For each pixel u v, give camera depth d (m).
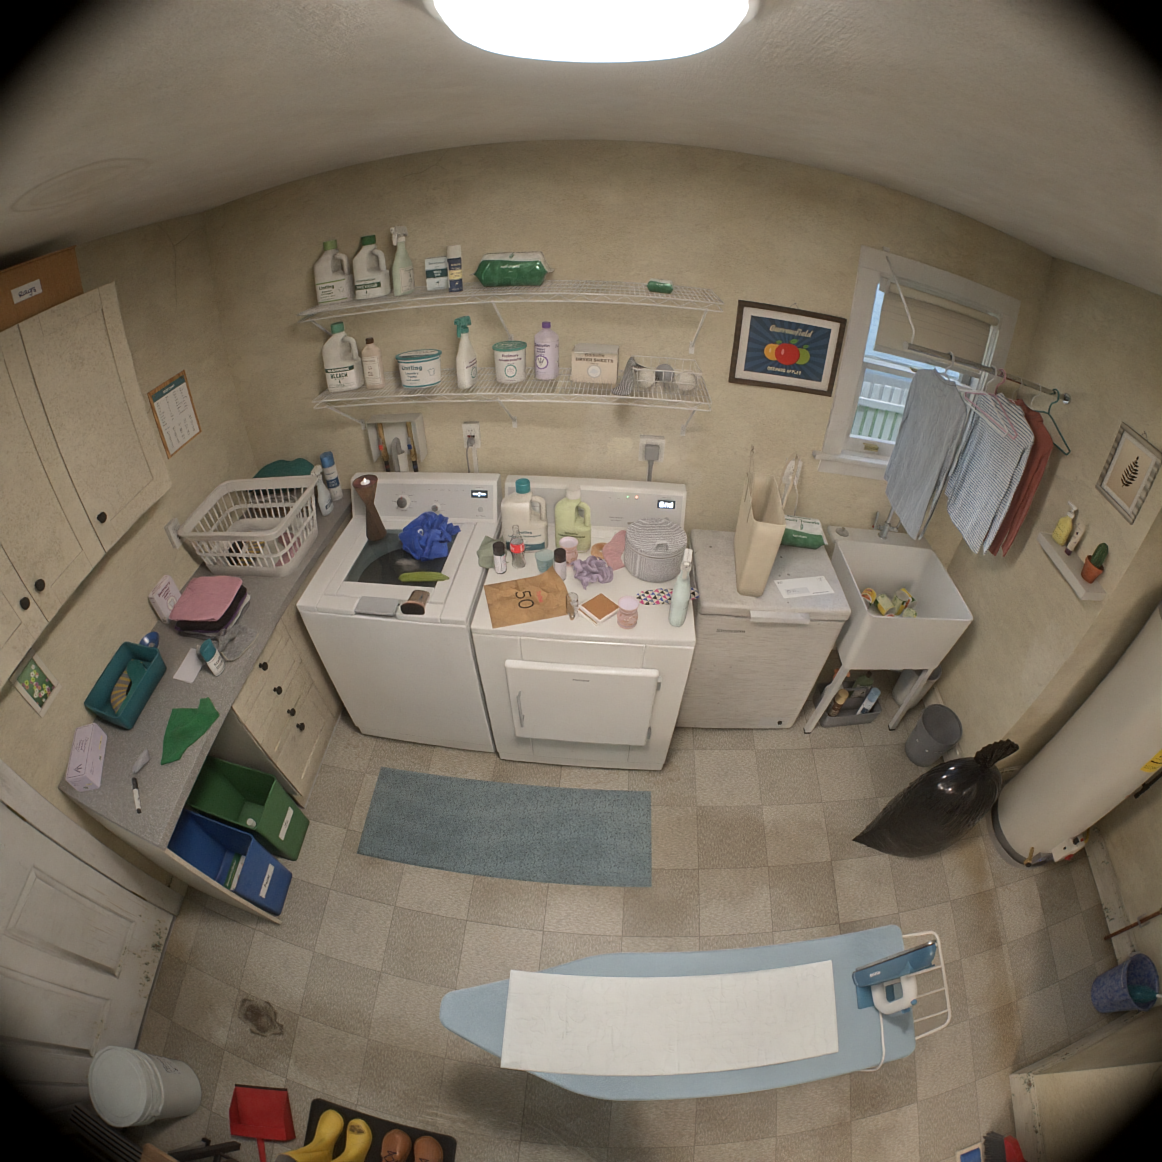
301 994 1.355
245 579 1.859
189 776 1.177
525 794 2.181
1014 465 1.495
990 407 1.612
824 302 1.671
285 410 2.105
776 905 1.761
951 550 2.348
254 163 0.874
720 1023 0.818
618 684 1.786
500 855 1.950
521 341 1.797
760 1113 1.067
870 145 0.775
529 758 2.261
